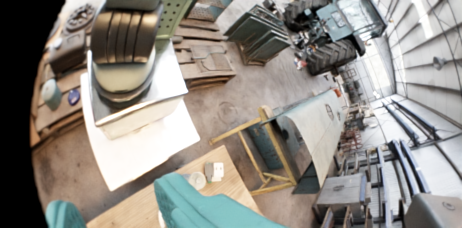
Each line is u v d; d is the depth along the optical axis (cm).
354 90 1339.3
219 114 157.4
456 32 140.3
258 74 236.0
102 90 13.0
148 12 10.1
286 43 203.9
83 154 37.8
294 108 110.3
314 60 403.1
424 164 256.0
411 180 186.4
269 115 116.4
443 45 243.2
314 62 402.8
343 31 345.4
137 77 17.7
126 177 28.4
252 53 199.1
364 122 777.0
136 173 31.8
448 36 191.6
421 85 532.9
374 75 1178.1
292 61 377.0
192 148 122.7
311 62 413.3
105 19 5.0
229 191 56.1
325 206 260.7
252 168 176.3
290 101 301.2
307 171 139.2
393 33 772.9
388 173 318.8
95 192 40.2
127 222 21.8
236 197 57.8
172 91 29.3
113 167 25.3
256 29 186.7
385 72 1107.4
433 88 420.0
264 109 114.1
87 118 18.6
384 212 186.3
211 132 143.9
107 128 16.9
